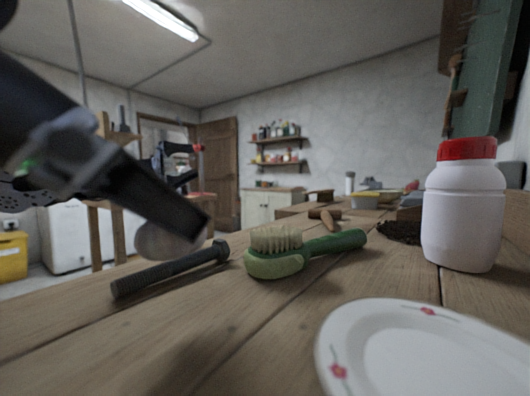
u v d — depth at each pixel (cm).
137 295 21.7
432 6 172.2
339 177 270.4
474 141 25.6
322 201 108.5
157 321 17.8
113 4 169.6
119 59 244.2
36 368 14.1
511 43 52.4
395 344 14.7
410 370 12.9
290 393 12.0
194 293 22.0
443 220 27.1
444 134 176.2
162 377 13.0
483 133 59.5
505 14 54.8
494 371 13.2
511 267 28.8
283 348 15.0
